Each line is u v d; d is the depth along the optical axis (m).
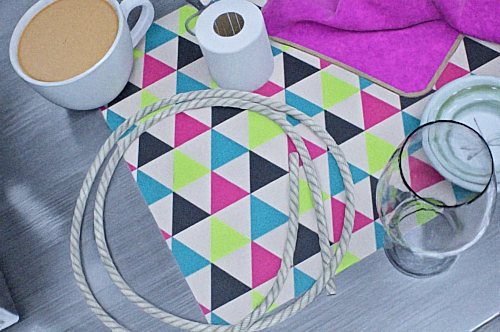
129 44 0.534
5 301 0.483
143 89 0.576
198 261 0.503
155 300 0.498
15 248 0.535
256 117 0.546
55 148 0.568
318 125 0.527
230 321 0.480
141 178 0.540
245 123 0.546
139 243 0.519
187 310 0.491
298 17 0.551
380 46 0.553
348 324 0.467
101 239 0.518
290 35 0.571
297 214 0.500
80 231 0.532
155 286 0.502
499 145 0.493
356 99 0.539
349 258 0.486
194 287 0.495
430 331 0.455
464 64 0.536
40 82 0.506
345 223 0.489
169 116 0.557
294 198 0.504
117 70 0.526
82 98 0.527
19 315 0.510
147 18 0.558
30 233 0.538
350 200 0.497
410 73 0.538
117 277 0.503
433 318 0.459
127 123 0.556
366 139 0.523
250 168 0.528
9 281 0.523
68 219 0.538
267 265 0.494
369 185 0.506
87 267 0.518
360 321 0.467
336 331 0.467
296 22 0.569
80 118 0.577
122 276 0.510
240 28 0.537
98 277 0.513
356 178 0.511
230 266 0.498
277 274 0.490
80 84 0.509
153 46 0.594
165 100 0.559
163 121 0.559
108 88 0.533
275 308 0.481
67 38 0.528
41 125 0.581
